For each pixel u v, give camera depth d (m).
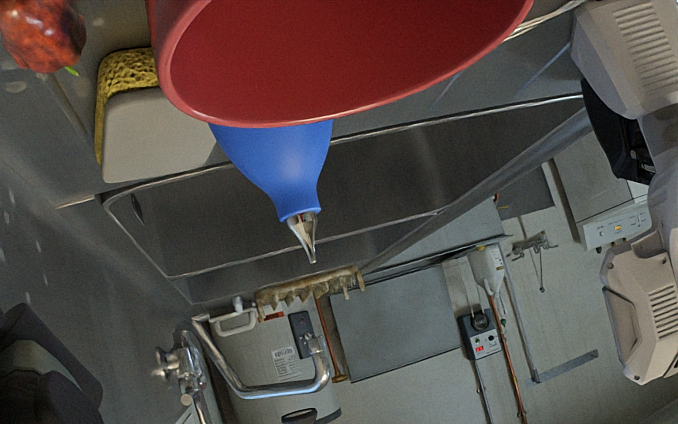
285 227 1.004
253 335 2.633
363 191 1.044
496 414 3.364
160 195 0.967
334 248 1.579
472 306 3.482
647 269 0.352
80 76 0.261
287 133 0.211
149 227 0.819
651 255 0.355
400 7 0.148
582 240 3.588
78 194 0.423
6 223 0.303
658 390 3.617
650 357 0.353
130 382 0.566
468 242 2.918
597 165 3.249
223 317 1.789
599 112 0.482
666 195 0.323
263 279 1.526
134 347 0.653
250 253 0.984
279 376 2.604
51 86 0.255
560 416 3.437
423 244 2.871
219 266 0.972
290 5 0.154
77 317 0.425
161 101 0.253
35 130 0.296
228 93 0.135
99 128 0.283
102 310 0.529
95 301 0.508
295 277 1.543
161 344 0.916
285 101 0.146
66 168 0.366
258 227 0.995
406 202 1.056
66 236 0.453
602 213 3.315
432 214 1.099
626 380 3.582
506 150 0.803
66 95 0.273
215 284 1.499
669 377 3.657
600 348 3.591
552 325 3.557
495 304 3.513
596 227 3.572
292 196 0.218
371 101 0.150
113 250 0.627
